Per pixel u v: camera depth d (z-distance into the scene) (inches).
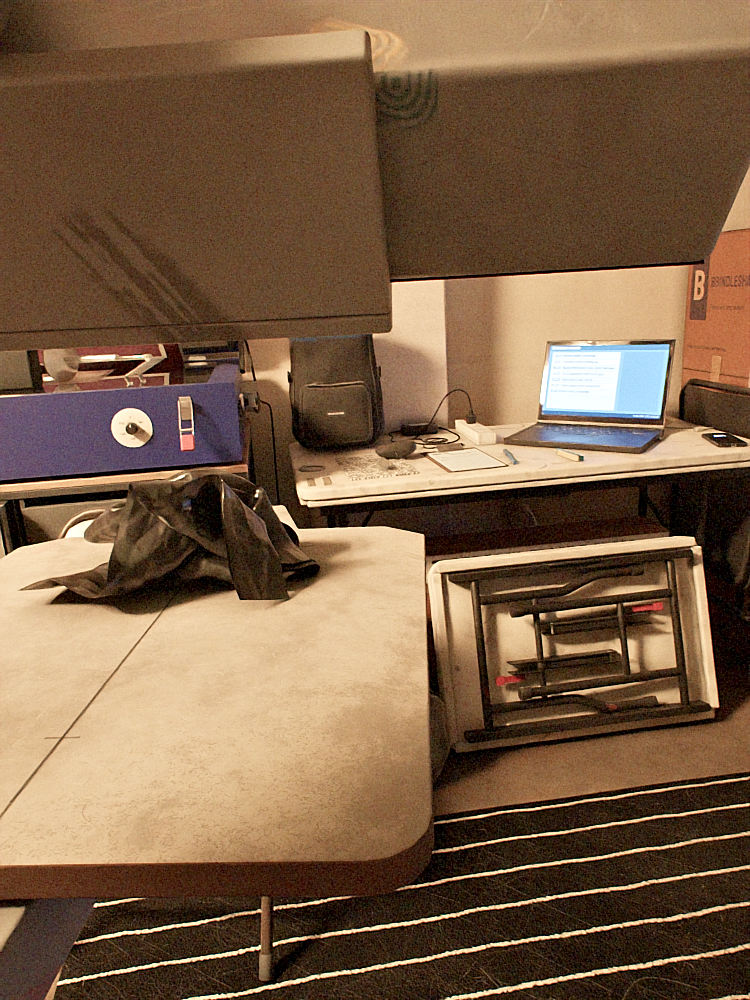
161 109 3.70
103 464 65.01
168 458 65.74
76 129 3.80
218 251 4.50
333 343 82.12
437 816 67.76
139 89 3.61
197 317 5.01
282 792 14.09
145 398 64.10
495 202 4.48
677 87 3.86
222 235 4.39
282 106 3.68
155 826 13.39
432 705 69.89
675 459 73.23
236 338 5.19
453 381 99.08
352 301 4.87
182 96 3.64
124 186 4.10
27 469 64.15
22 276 4.69
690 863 61.05
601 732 77.93
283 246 4.46
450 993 51.03
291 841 12.83
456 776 73.44
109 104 3.68
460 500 72.32
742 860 61.13
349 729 15.98
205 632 21.00
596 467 72.13
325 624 21.09
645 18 3.81
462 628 76.98
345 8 4.06
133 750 15.68
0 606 23.68
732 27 3.72
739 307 89.55
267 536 24.36
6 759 15.65
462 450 80.14
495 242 4.75
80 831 13.39
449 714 75.84
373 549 26.97
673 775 72.03
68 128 3.80
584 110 3.97
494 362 99.26
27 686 18.59
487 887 59.61
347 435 82.08
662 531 82.64
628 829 65.04
